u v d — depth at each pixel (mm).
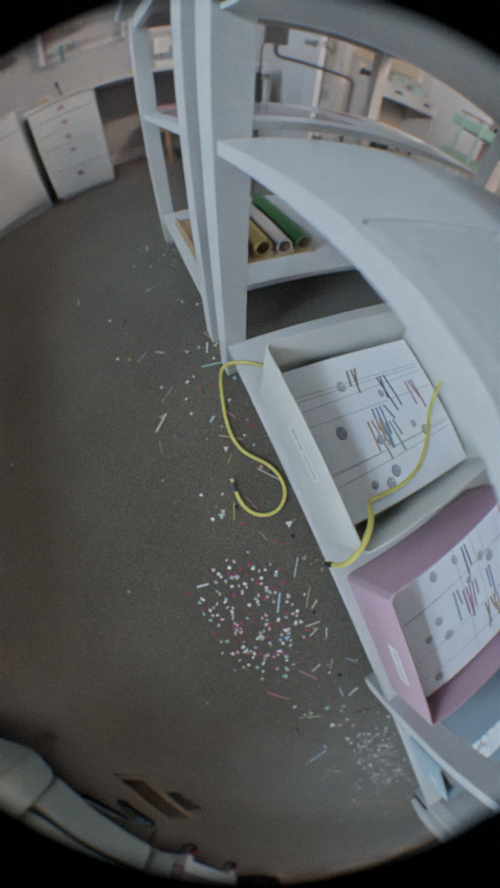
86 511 522
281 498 551
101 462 558
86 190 1040
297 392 413
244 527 530
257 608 478
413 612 294
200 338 667
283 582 496
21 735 242
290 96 776
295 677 426
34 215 980
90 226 877
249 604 479
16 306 719
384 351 447
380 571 335
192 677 419
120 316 689
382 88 303
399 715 254
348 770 301
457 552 321
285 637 458
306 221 694
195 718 378
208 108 123
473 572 309
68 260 793
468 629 277
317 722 379
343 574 396
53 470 545
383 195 124
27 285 756
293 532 530
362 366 434
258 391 492
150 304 703
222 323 461
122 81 477
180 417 598
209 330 641
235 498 548
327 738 357
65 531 504
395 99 779
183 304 704
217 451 577
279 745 353
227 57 67
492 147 206
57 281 752
